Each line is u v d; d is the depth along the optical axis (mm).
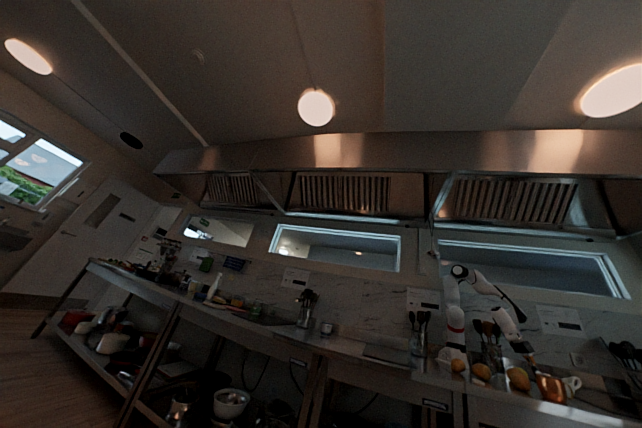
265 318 1450
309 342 982
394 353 1155
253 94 1476
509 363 1145
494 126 1205
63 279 2121
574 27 747
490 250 2990
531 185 1407
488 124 1205
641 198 1186
